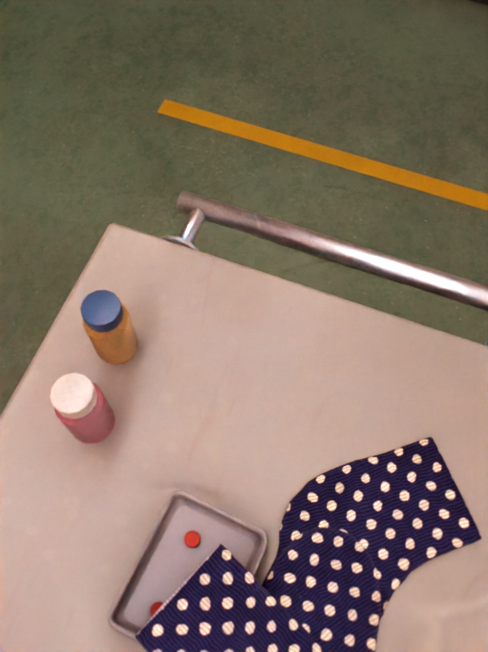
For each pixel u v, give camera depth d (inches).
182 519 16.46
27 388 18.17
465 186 64.24
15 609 15.68
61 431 17.63
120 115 68.22
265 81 70.41
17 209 62.90
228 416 17.82
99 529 16.50
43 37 73.31
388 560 16.06
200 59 71.85
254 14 75.05
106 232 20.50
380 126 67.63
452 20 74.68
